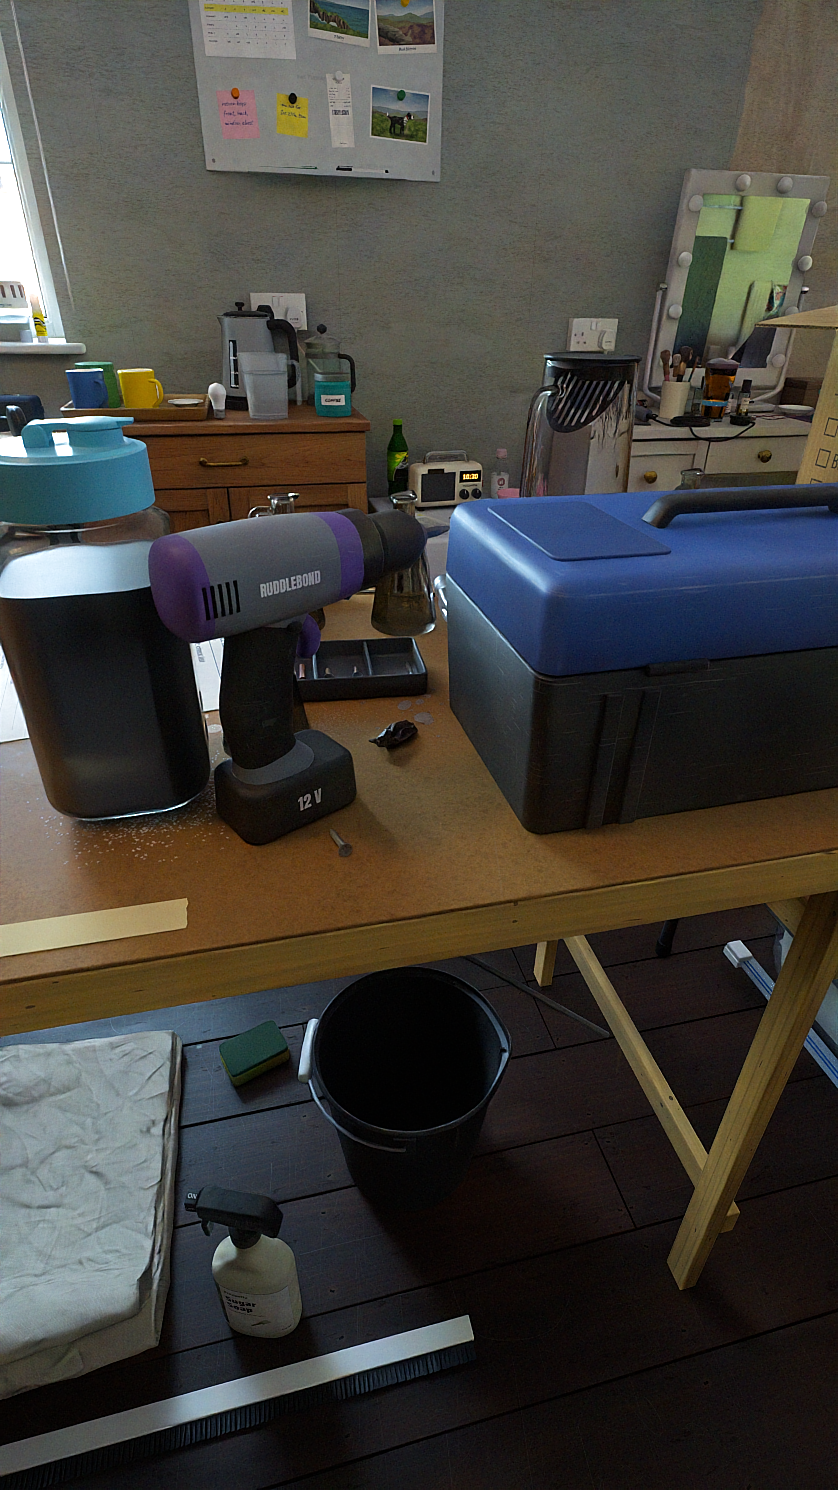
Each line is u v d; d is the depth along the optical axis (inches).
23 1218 37.25
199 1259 36.86
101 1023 48.53
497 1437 31.30
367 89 71.48
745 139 81.42
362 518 17.82
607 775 18.71
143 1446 30.75
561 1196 39.72
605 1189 40.06
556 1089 45.05
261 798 18.47
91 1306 32.06
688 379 82.42
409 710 25.47
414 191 76.80
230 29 67.04
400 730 23.54
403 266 80.02
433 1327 34.38
